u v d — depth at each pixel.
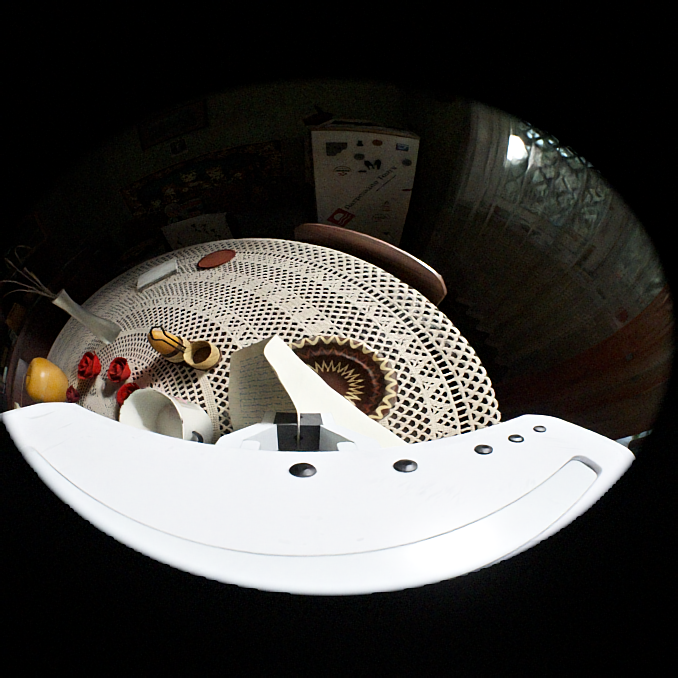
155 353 0.253
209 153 0.615
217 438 0.185
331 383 0.219
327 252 0.370
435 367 0.233
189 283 0.349
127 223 0.864
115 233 0.862
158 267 0.385
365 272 0.345
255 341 0.263
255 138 0.585
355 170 0.665
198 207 0.879
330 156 0.565
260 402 0.182
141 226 0.956
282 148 0.737
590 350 0.312
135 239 1.003
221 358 0.250
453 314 1.204
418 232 1.280
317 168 0.638
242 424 0.185
